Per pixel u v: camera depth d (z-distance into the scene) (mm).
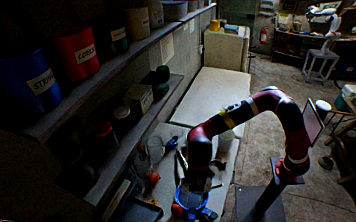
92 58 459
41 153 517
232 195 1834
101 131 605
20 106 328
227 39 1958
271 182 1388
